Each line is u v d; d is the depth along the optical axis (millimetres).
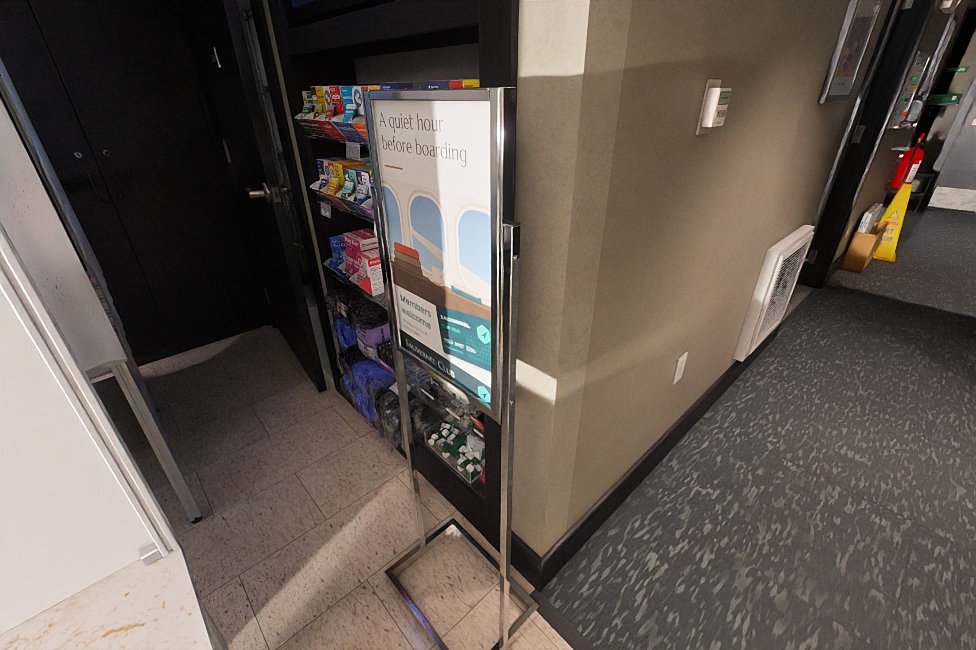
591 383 1120
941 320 2915
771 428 2000
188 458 1866
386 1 1335
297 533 1543
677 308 1367
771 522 1566
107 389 2309
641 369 1335
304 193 1740
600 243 909
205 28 1842
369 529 1555
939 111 5289
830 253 3263
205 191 2424
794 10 1185
